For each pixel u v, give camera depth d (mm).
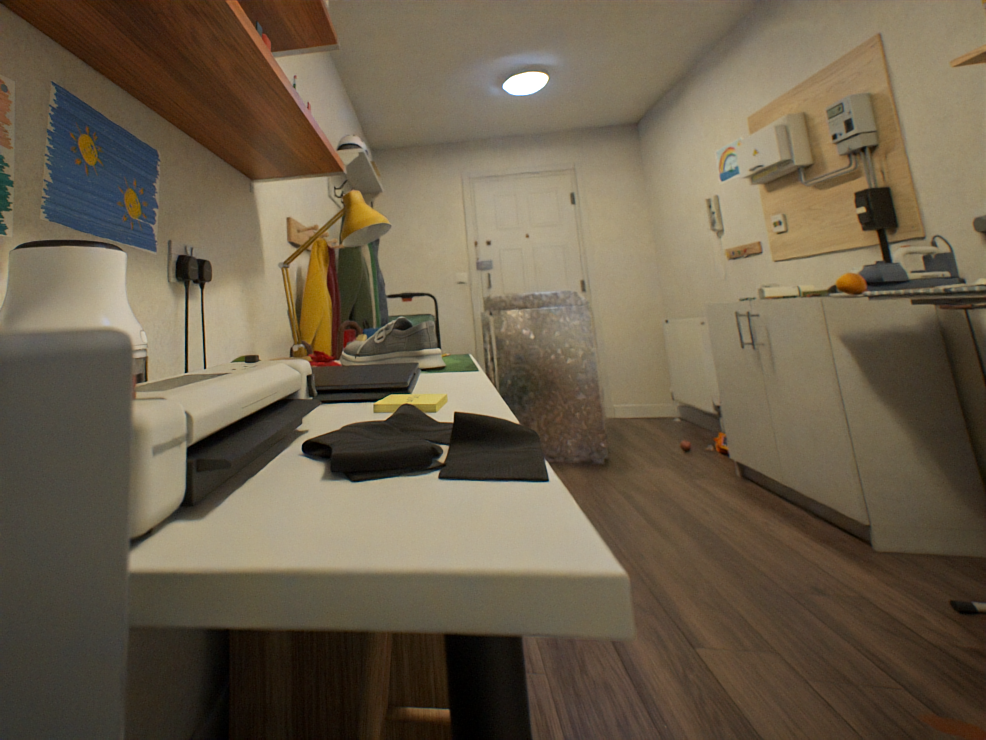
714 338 2724
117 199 905
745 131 2962
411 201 4651
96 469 167
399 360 1086
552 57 3224
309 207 2270
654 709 1164
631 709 1165
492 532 262
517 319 3174
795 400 2140
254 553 253
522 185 4534
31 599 140
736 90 3020
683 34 3049
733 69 3035
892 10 2025
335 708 1024
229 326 1336
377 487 341
